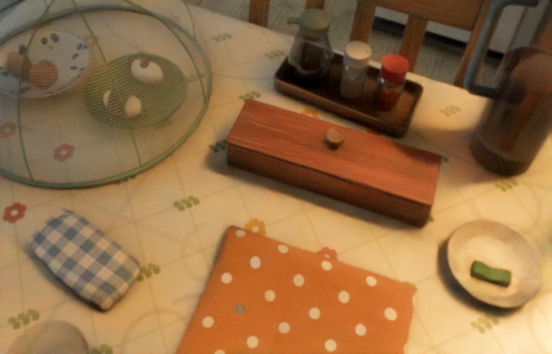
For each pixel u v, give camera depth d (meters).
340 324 0.559
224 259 0.594
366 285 0.573
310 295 0.573
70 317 0.560
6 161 0.678
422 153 0.649
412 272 0.605
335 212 0.650
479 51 0.591
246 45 0.829
